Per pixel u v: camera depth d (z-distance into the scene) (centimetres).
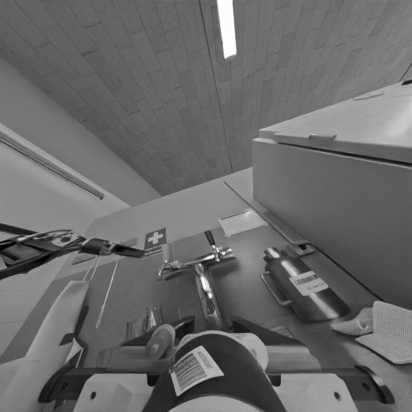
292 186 53.4
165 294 63.6
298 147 41.5
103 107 218.3
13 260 21.6
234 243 75.3
